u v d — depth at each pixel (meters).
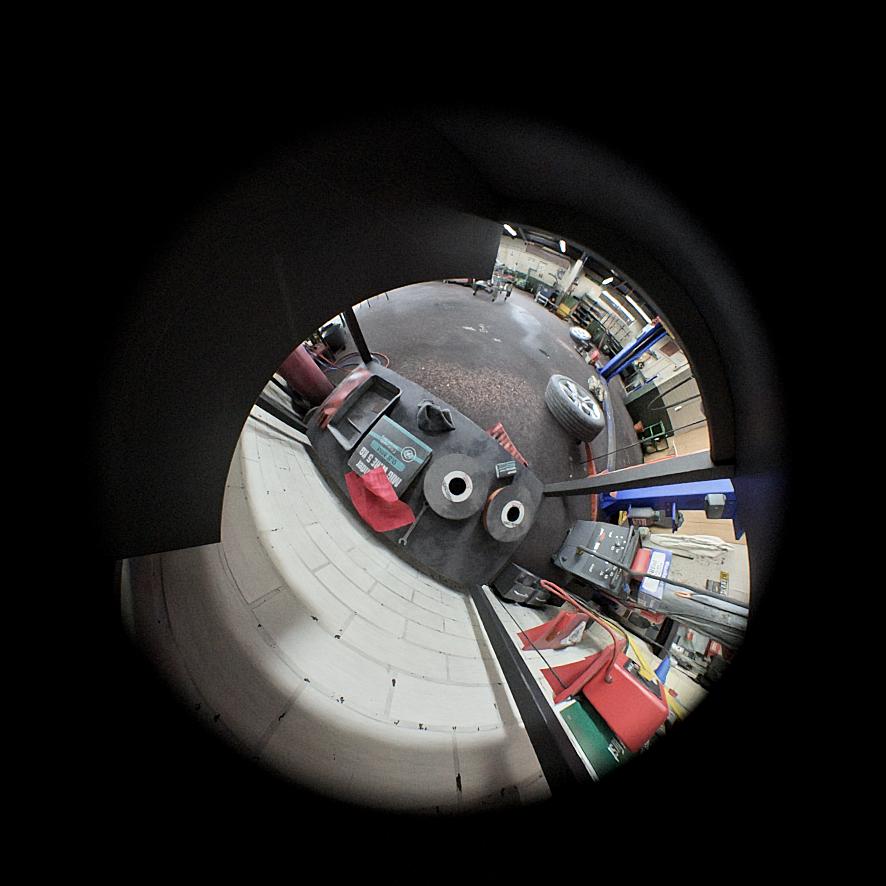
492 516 0.434
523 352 1.064
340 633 0.060
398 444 0.471
